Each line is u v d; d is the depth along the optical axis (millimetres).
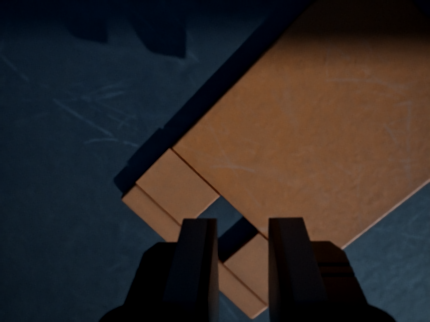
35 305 169
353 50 124
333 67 126
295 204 139
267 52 128
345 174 134
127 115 142
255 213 142
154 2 131
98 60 139
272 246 101
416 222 139
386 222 140
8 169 154
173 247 107
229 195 142
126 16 134
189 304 79
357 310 70
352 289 89
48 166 151
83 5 135
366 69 125
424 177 131
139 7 132
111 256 158
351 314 70
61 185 153
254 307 152
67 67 141
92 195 152
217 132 136
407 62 123
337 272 95
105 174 149
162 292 90
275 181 138
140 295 89
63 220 157
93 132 146
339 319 69
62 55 140
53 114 146
